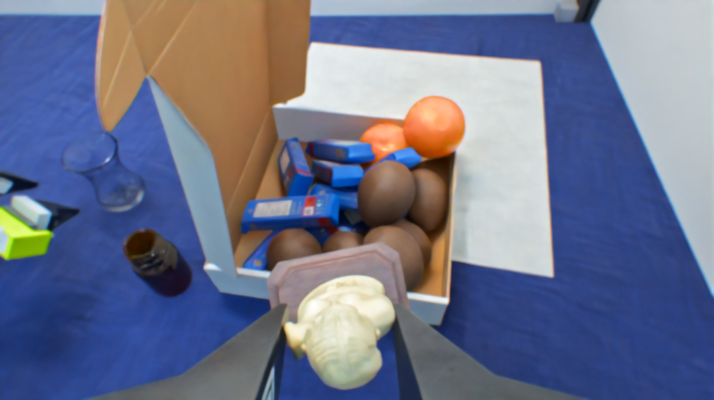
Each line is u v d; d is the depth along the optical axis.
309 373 0.458
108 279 0.528
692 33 0.533
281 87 0.572
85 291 0.520
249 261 0.487
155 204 0.589
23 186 0.505
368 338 0.096
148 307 0.506
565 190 0.581
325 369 0.094
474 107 0.674
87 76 0.747
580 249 0.530
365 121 0.592
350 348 0.093
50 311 0.507
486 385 0.090
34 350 0.482
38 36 0.816
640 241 0.534
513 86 0.698
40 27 0.832
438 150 0.518
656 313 0.483
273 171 0.612
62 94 0.722
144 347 0.480
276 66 0.542
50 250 0.554
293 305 0.214
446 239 0.519
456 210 0.567
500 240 0.540
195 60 0.321
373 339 0.098
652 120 0.605
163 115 0.285
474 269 0.520
